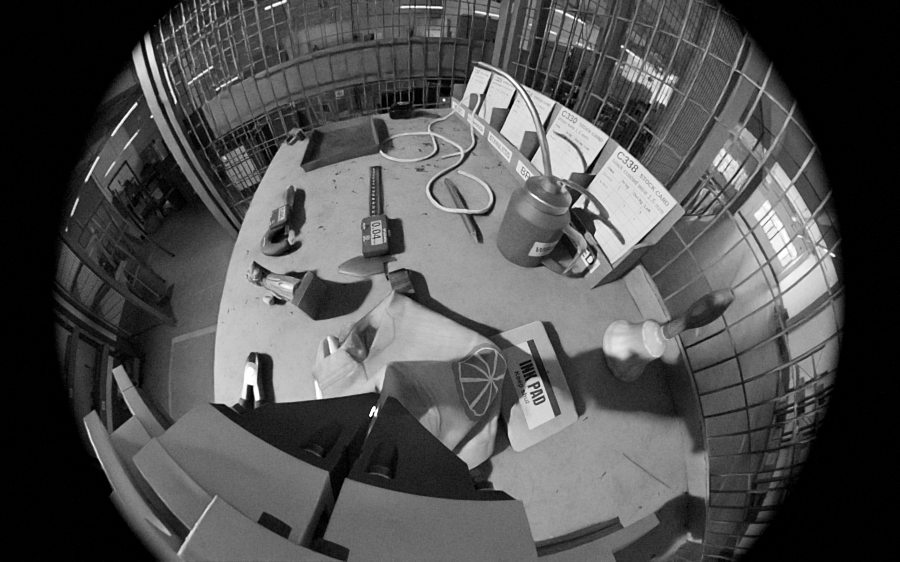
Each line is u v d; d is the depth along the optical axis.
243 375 0.174
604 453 0.162
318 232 0.273
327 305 0.225
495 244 0.280
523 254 0.245
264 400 0.161
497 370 0.166
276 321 0.209
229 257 1.296
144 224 1.220
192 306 1.051
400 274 0.235
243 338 0.194
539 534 0.121
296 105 1.781
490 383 0.155
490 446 0.154
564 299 0.249
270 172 0.356
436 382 0.129
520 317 0.234
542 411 0.174
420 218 0.293
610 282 0.268
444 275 0.252
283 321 0.211
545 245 0.225
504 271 0.261
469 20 1.444
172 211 1.660
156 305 0.964
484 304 0.239
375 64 0.458
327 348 0.191
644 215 0.186
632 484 0.137
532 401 0.178
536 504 0.140
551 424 0.168
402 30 4.180
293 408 0.056
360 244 0.266
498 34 0.373
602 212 0.159
